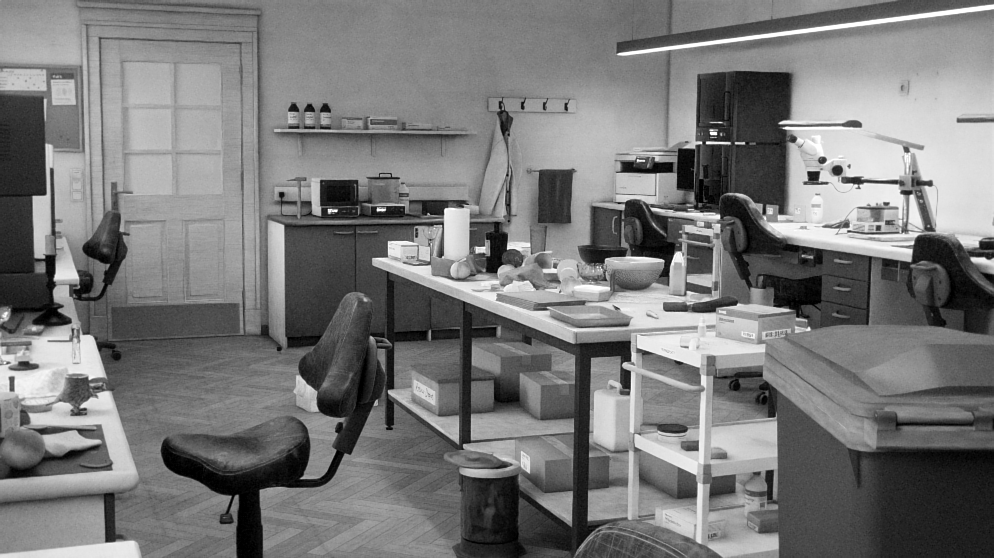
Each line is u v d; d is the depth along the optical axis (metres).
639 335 3.714
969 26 6.721
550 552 4.323
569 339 3.846
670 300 4.590
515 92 9.412
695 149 8.554
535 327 4.103
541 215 9.493
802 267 7.612
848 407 2.154
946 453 2.155
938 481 2.164
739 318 3.673
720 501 4.253
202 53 8.538
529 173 9.525
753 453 3.578
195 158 8.620
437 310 8.701
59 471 2.329
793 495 2.614
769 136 8.242
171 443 3.488
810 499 2.481
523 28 9.377
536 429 5.266
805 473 2.512
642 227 8.705
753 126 8.188
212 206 8.682
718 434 3.802
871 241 6.286
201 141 8.622
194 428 6.071
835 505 2.308
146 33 8.372
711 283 7.550
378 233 8.479
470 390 4.994
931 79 7.016
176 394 6.853
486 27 9.268
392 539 4.442
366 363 3.547
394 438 5.918
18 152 4.412
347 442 3.645
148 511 4.736
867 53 7.541
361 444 5.797
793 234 6.687
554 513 4.138
